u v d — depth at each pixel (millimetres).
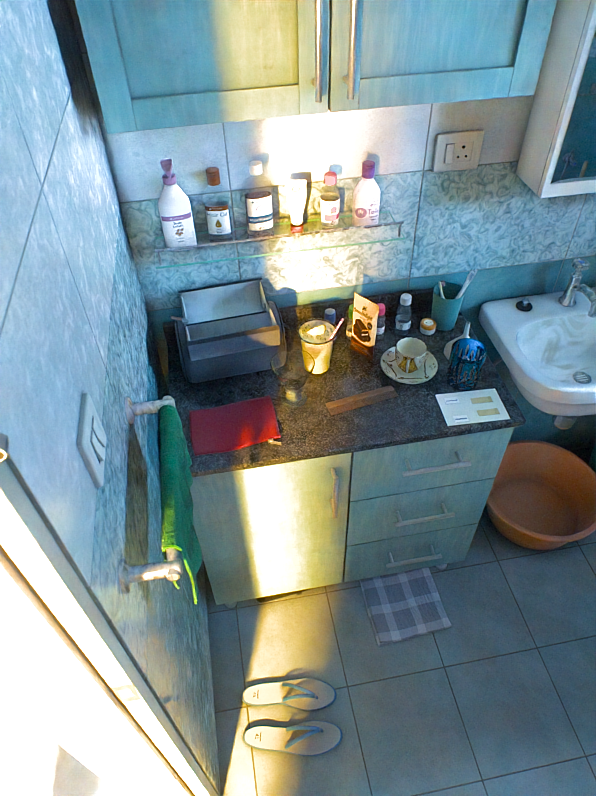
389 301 1585
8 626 599
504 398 1397
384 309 1496
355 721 1653
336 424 1354
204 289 1454
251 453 1301
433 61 979
